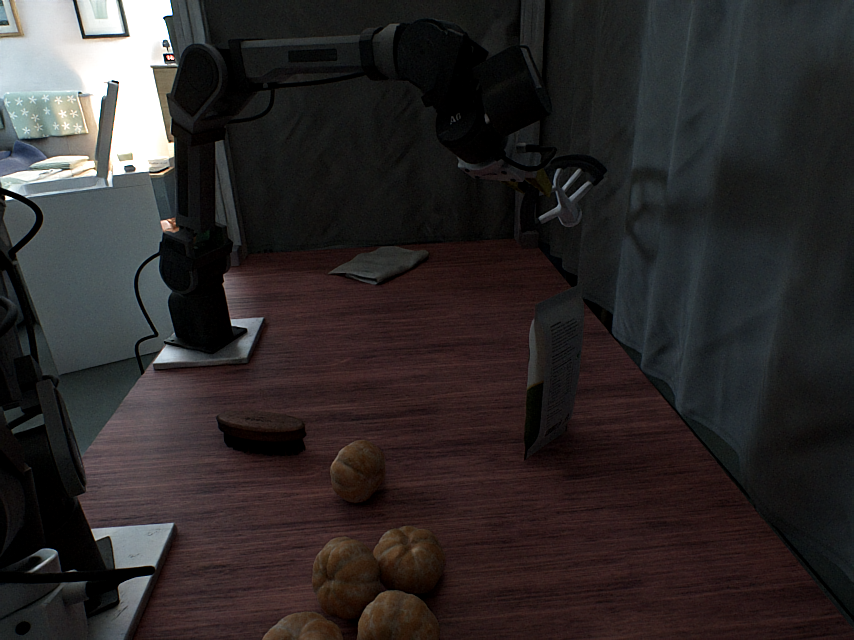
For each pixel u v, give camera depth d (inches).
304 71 23.85
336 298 40.19
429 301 39.11
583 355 31.45
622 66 31.15
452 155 48.16
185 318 32.59
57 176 129.24
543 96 21.32
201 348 32.49
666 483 21.98
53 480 15.39
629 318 31.68
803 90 18.06
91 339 92.21
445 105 21.68
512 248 48.97
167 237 29.79
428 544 17.74
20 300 18.62
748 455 21.44
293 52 23.49
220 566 19.09
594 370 29.95
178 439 25.70
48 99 140.79
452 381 29.46
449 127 22.53
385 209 49.69
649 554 18.91
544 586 17.94
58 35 138.98
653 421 25.67
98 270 89.02
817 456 17.85
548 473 22.78
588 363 30.63
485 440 24.88
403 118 46.79
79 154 147.90
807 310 17.62
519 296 39.34
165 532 19.98
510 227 51.39
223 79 24.65
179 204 29.36
